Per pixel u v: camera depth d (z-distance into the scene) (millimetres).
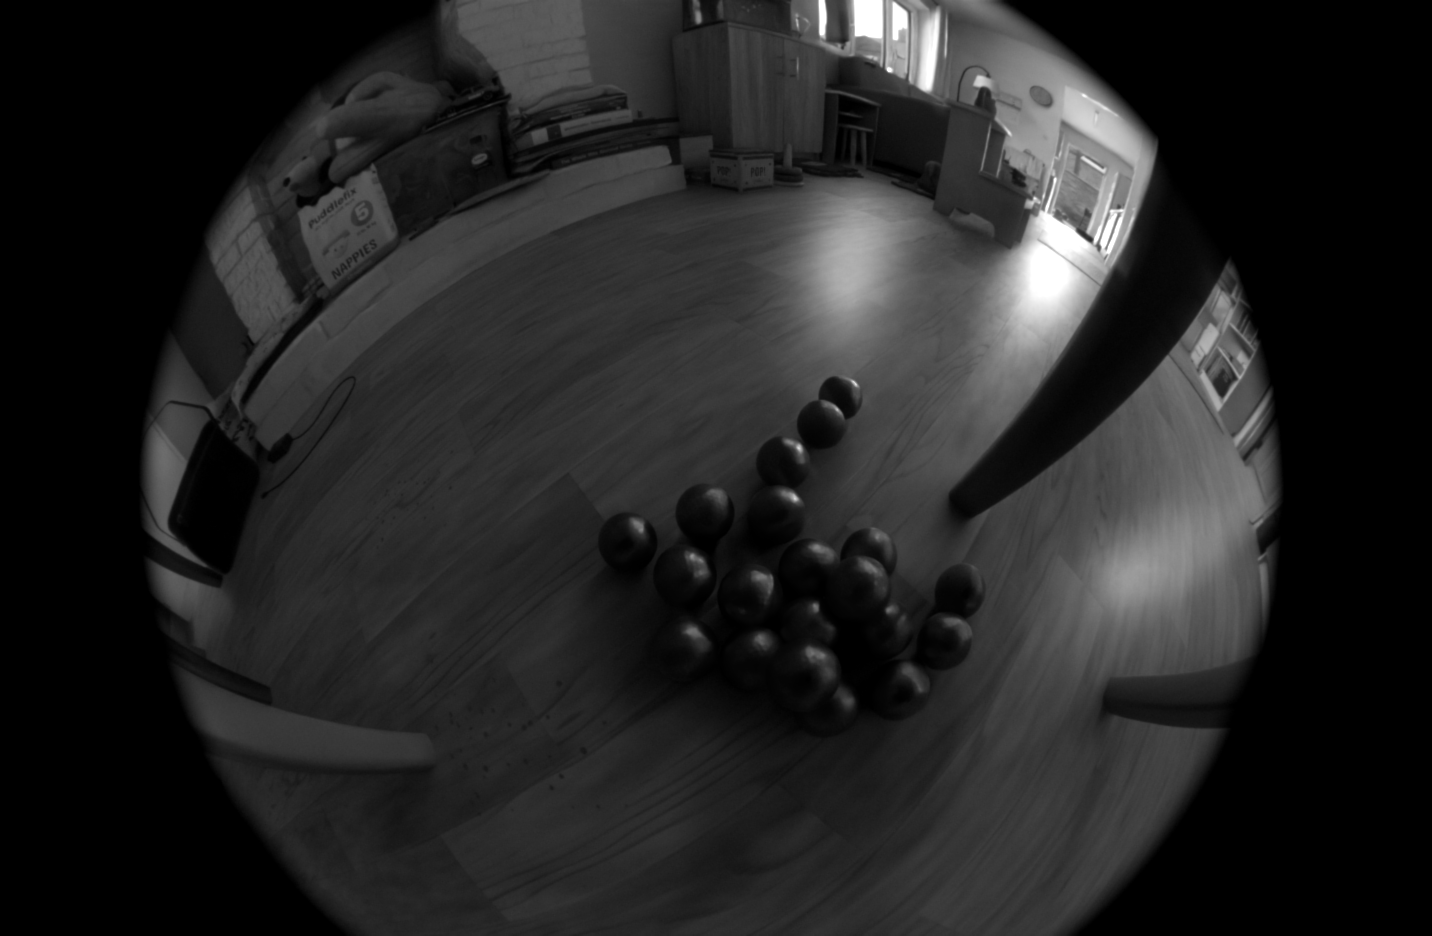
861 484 301
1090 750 138
